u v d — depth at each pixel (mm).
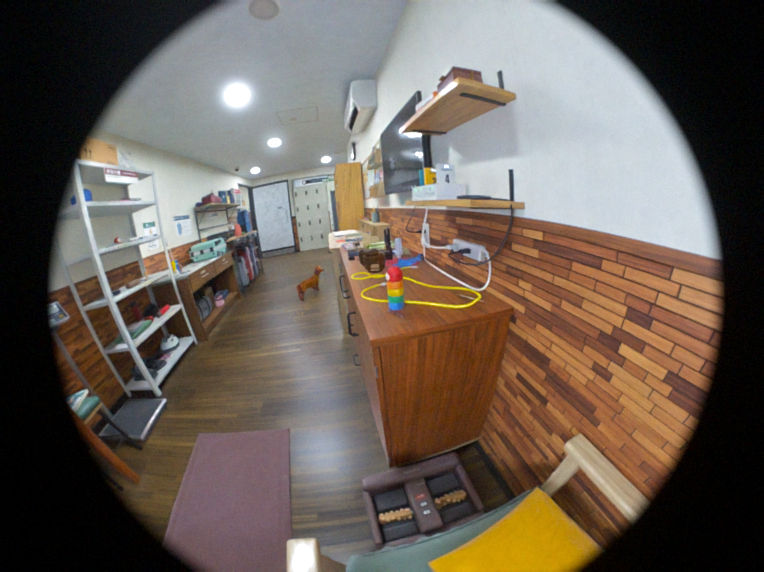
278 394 1330
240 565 394
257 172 4556
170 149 1737
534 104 361
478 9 348
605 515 248
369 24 805
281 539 519
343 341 1909
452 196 688
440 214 960
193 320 1850
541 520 260
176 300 1735
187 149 1950
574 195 355
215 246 2393
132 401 983
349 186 2687
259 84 1237
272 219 5663
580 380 389
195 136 1718
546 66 283
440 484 694
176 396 1193
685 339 172
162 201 1793
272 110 1777
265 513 609
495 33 349
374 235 2162
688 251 163
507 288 642
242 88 1212
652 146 174
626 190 241
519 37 299
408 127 706
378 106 1526
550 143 368
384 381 586
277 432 1040
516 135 455
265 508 630
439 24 522
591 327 360
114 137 963
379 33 895
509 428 658
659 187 185
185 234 2310
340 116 2341
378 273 999
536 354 539
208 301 2238
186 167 2216
